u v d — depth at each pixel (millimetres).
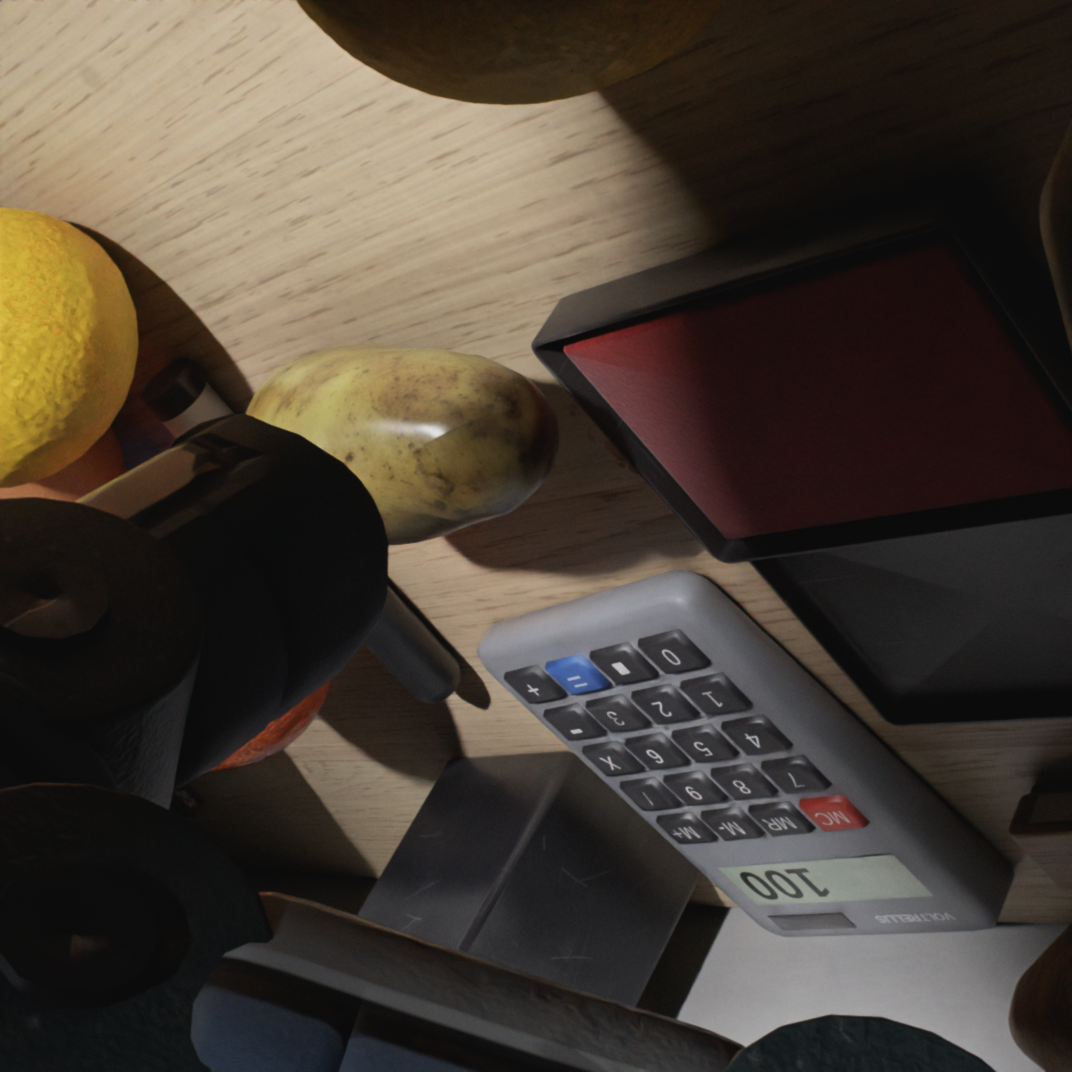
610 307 333
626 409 354
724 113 294
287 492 87
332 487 89
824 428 327
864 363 307
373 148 348
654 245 331
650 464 367
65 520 80
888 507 337
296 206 377
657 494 370
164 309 440
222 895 55
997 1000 473
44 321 389
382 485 340
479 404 331
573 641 449
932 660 392
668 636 419
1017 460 307
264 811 743
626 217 328
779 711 422
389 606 495
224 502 84
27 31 371
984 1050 463
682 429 350
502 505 342
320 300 402
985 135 269
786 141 292
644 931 539
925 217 271
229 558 82
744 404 334
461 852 535
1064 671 370
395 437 333
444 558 474
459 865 530
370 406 336
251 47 340
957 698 400
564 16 209
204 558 81
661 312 327
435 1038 52
